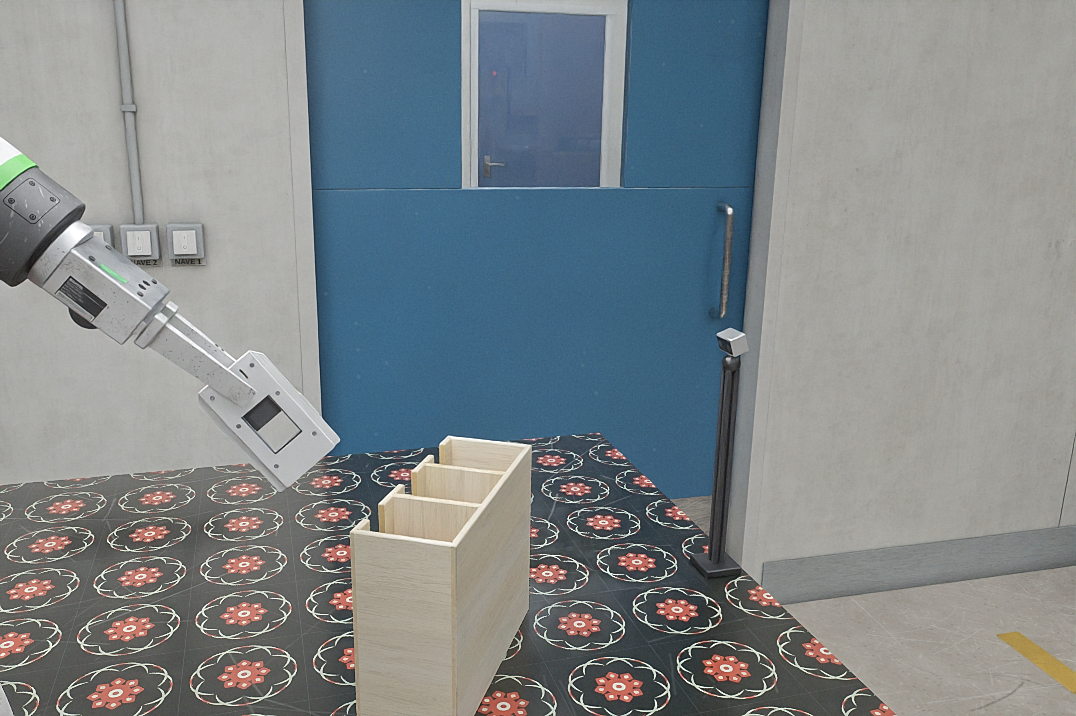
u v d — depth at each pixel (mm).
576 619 1309
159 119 2049
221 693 1132
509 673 1183
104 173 2048
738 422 2747
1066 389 2929
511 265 2469
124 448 2215
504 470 1278
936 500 2909
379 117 2282
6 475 2161
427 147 2331
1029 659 2594
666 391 2690
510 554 1203
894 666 2550
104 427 2190
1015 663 2575
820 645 1258
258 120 2102
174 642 1235
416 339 2454
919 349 2742
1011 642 2675
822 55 2419
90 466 2205
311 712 1100
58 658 1195
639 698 1138
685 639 1266
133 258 2070
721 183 2565
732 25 2455
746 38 2475
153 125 2049
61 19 1950
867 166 2538
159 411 2214
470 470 1177
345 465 1839
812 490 2774
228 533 1545
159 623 1279
